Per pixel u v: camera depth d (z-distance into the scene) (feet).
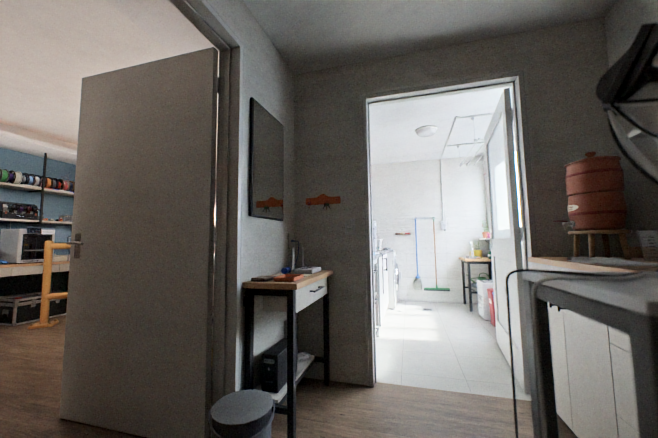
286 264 6.720
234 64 5.063
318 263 7.014
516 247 6.232
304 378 6.825
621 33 5.326
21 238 11.971
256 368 5.269
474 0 5.349
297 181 7.348
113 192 5.418
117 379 5.031
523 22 5.906
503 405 5.602
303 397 5.987
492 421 5.111
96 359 5.200
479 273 14.655
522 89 6.033
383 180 16.408
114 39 7.134
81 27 6.727
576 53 5.852
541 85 5.981
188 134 5.035
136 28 6.781
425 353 8.247
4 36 6.982
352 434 4.815
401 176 16.144
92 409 5.132
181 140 5.067
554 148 5.823
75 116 11.352
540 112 5.946
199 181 4.888
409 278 15.581
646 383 0.979
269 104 6.169
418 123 10.900
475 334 9.857
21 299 11.843
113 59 7.901
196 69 5.104
